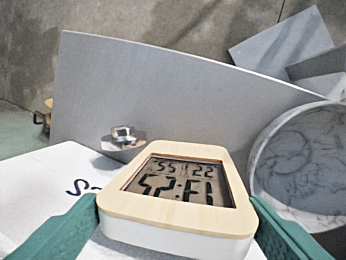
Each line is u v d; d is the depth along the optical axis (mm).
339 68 502
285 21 819
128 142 157
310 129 150
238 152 185
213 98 179
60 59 211
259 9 847
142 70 190
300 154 167
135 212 75
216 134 187
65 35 202
